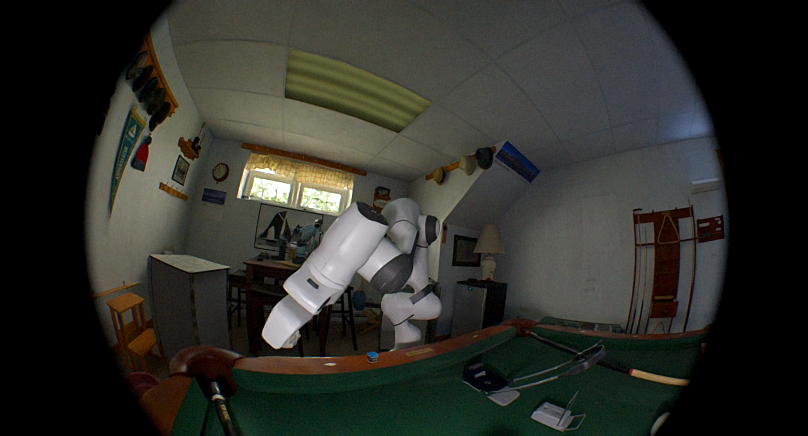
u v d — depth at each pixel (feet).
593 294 4.617
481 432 0.729
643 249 3.159
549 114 3.992
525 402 0.947
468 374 1.367
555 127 4.404
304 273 0.906
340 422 0.787
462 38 2.577
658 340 0.609
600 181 4.881
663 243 2.324
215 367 0.755
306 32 2.370
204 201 5.448
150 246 2.307
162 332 1.204
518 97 3.794
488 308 6.805
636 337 1.006
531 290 6.923
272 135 6.277
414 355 1.707
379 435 0.729
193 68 1.869
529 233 7.506
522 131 5.081
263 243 6.893
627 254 3.723
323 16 2.071
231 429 0.310
